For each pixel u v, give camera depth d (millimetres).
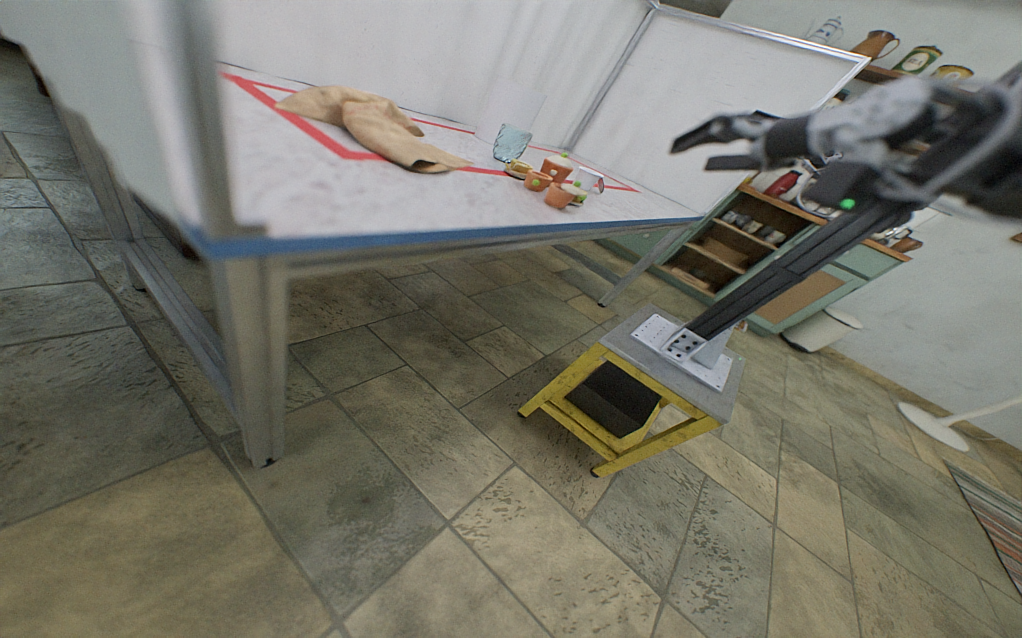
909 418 2038
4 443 593
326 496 694
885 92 299
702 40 1277
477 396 1045
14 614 459
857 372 2425
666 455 1117
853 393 2087
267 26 707
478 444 910
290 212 322
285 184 365
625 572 775
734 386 793
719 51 1257
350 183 427
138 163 240
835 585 938
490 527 754
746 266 2434
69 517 548
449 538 709
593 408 931
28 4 277
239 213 264
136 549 545
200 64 179
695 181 1447
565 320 1602
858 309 2315
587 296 1900
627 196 1150
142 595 510
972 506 1501
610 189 1146
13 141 1269
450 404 986
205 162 212
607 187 1158
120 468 619
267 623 530
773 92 1211
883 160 325
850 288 1935
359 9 784
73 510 556
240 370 408
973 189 304
